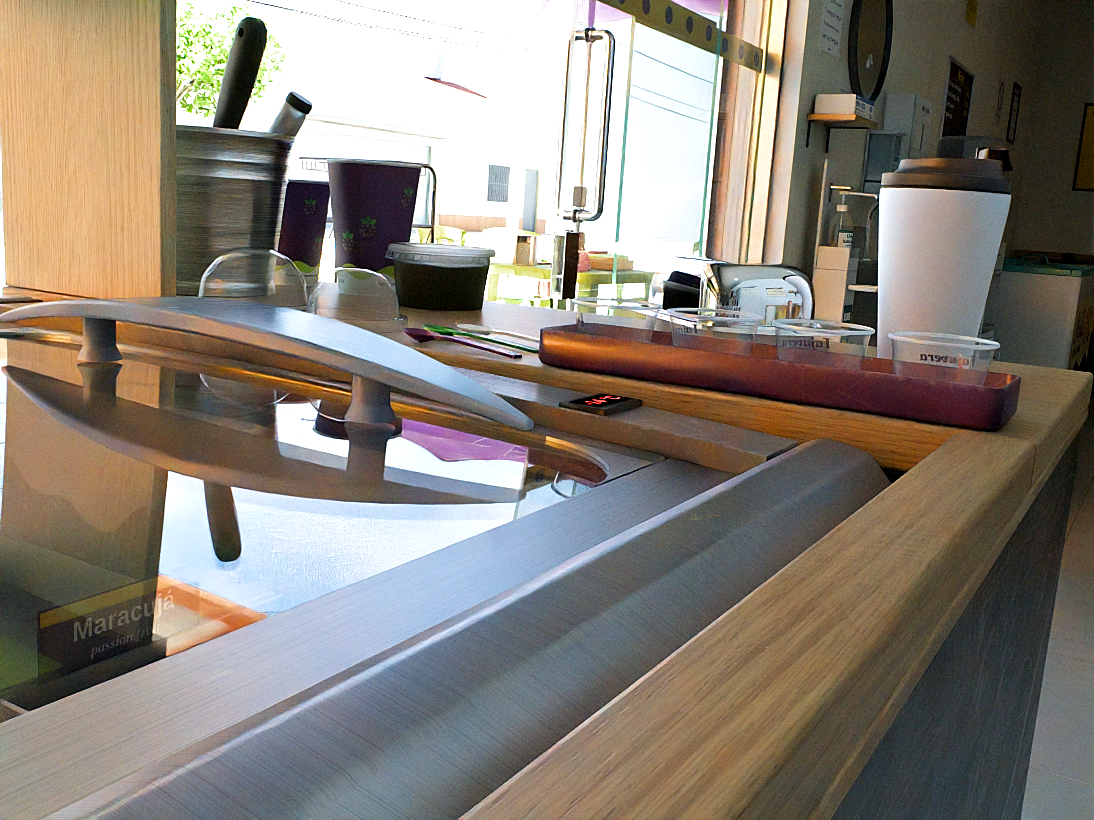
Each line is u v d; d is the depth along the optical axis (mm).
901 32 4107
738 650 235
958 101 5170
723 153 3406
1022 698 681
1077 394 678
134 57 781
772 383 568
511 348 710
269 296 953
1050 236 7321
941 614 325
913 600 281
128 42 783
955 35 4920
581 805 170
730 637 242
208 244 904
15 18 846
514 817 165
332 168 999
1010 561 494
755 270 737
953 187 691
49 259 861
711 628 247
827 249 3389
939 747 380
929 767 366
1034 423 551
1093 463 4934
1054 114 7218
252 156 901
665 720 200
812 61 3273
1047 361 4653
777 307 738
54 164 843
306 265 1079
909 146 4007
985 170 697
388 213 998
